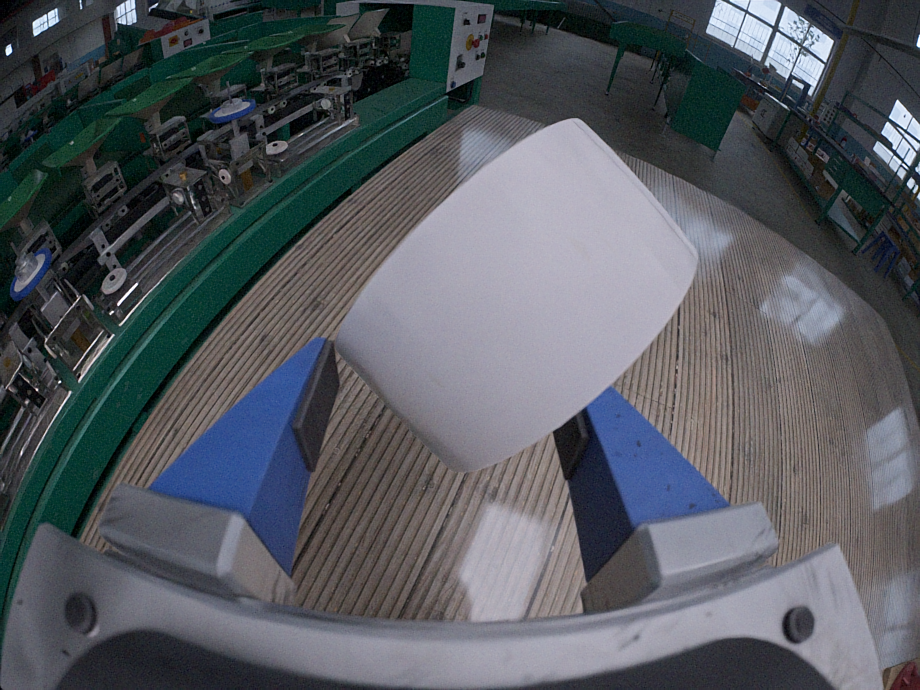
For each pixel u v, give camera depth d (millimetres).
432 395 86
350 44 835
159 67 750
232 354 353
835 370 464
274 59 1067
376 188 537
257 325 376
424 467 318
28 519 256
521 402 78
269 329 376
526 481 321
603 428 78
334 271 431
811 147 5388
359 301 82
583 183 74
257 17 1971
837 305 585
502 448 84
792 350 468
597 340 73
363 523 284
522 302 72
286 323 383
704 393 398
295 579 249
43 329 589
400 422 339
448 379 81
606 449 73
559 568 280
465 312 75
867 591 242
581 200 73
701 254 560
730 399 398
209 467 59
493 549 285
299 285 414
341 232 472
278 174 673
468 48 1098
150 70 723
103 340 412
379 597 252
